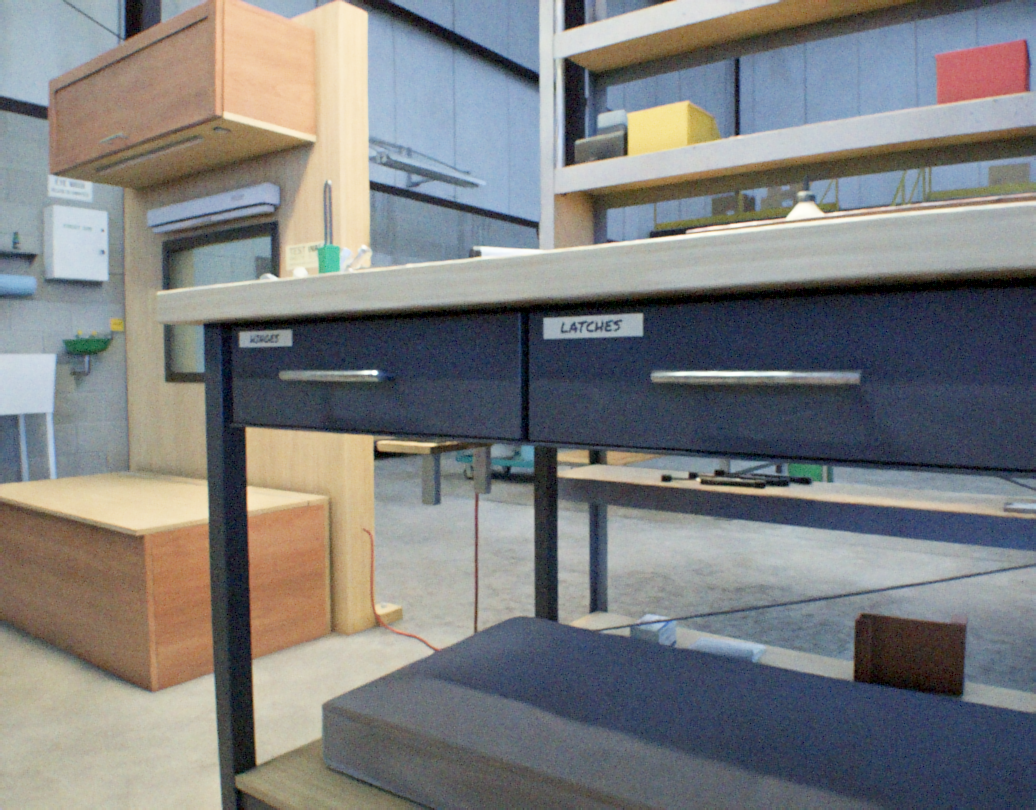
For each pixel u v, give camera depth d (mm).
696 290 661
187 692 1915
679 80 12982
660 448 745
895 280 590
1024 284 612
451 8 8538
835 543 3493
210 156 2459
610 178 1748
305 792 1085
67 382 5293
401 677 1236
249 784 1108
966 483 5192
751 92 14316
